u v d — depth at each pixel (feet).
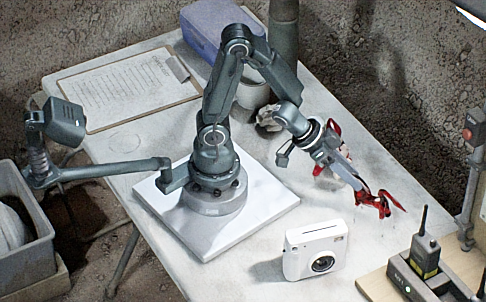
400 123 10.210
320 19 11.061
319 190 7.734
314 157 7.053
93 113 8.344
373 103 10.526
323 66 11.026
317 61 11.083
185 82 8.606
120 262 9.791
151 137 8.159
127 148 8.073
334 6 10.937
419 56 10.034
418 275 6.897
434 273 6.861
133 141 8.129
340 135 7.616
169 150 8.053
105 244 10.558
